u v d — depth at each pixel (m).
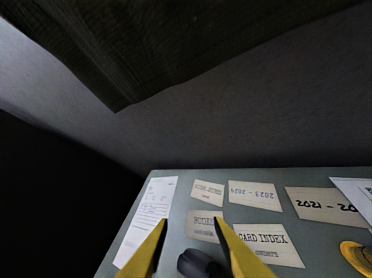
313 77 0.110
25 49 0.169
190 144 0.258
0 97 0.317
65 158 0.405
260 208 0.173
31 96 0.270
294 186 0.171
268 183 0.191
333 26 0.084
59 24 0.077
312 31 0.088
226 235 0.067
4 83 0.256
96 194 0.465
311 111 0.135
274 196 0.174
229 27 0.054
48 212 0.349
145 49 0.073
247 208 0.181
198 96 0.157
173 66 0.070
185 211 0.230
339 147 0.164
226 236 0.066
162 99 0.177
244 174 0.225
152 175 0.388
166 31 0.057
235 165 0.281
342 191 0.141
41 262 0.321
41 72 0.198
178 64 0.068
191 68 0.068
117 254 0.235
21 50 0.172
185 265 0.118
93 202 0.452
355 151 0.162
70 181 0.405
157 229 0.074
